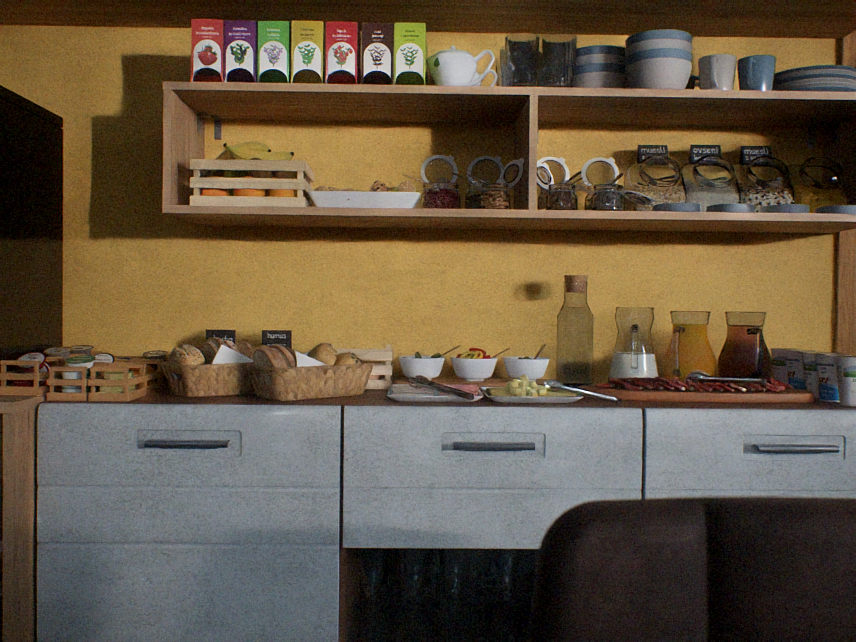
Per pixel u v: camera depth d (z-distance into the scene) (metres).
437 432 1.626
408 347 2.113
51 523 1.616
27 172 1.775
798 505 0.563
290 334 2.032
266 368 1.687
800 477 1.641
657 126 2.114
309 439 1.622
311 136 2.100
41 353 1.718
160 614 1.623
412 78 1.851
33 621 1.623
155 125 2.092
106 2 1.915
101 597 1.620
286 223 2.015
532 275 2.115
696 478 1.637
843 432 1.640
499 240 2.112
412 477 1.627
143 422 1.616
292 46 1.837
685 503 0.569
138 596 1.622
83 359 1.722
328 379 1.743
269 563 1.625
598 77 1.951
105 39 2.086
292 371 1.675
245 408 1.625
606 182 1.937
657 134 2.115
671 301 2.123
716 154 2.045
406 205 1.867
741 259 2.124
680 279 2.122
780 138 2.120
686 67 1.856
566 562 0.543
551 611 0.542
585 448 1.632
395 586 2.054
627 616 0.540
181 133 1.888
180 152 1.881
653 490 1.641
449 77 1.858
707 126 2.117
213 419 1.619
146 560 1.621
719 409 1.647
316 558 1.626
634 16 1.969
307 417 1.623
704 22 2.005
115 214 2.094
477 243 2.111
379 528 1.628
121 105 2.090
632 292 2.120
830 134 2.086
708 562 0.563
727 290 2.125
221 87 1.808
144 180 2.094
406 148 2.104
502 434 1.633
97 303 2.097
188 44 2.090
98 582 1.620
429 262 2.110
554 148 2.111
